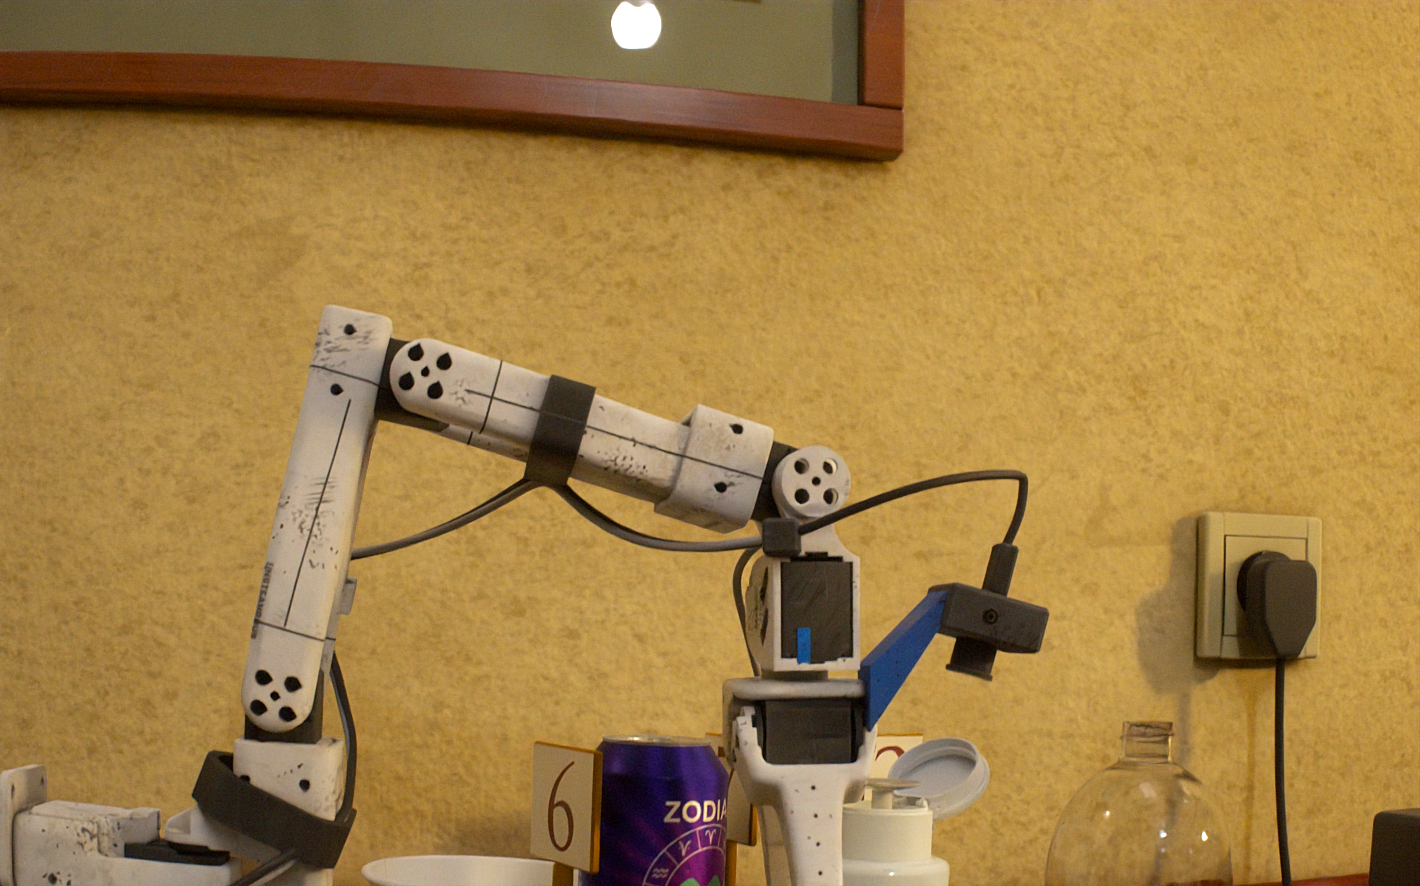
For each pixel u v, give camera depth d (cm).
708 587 81.4
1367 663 88.2
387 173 80.7
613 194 82.8
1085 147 88.2
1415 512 90.0
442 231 80.9
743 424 54.4
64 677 74.7
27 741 73.9
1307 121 91.5
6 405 75.6
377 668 77.8
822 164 85.1
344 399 52.3
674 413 82.1
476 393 52.0
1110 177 88.3
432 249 80.7
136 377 77.1
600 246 82.3
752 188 84.2
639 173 83.2
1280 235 90.2
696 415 54.0
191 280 78.2
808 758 52.8
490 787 78.2
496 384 52.1
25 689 74.2
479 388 52.0
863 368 84.2
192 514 76.9
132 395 77.0
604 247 82.4
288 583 50.3
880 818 60.1
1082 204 87.8
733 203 83.9
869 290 84.8
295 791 50.4
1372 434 89.9
